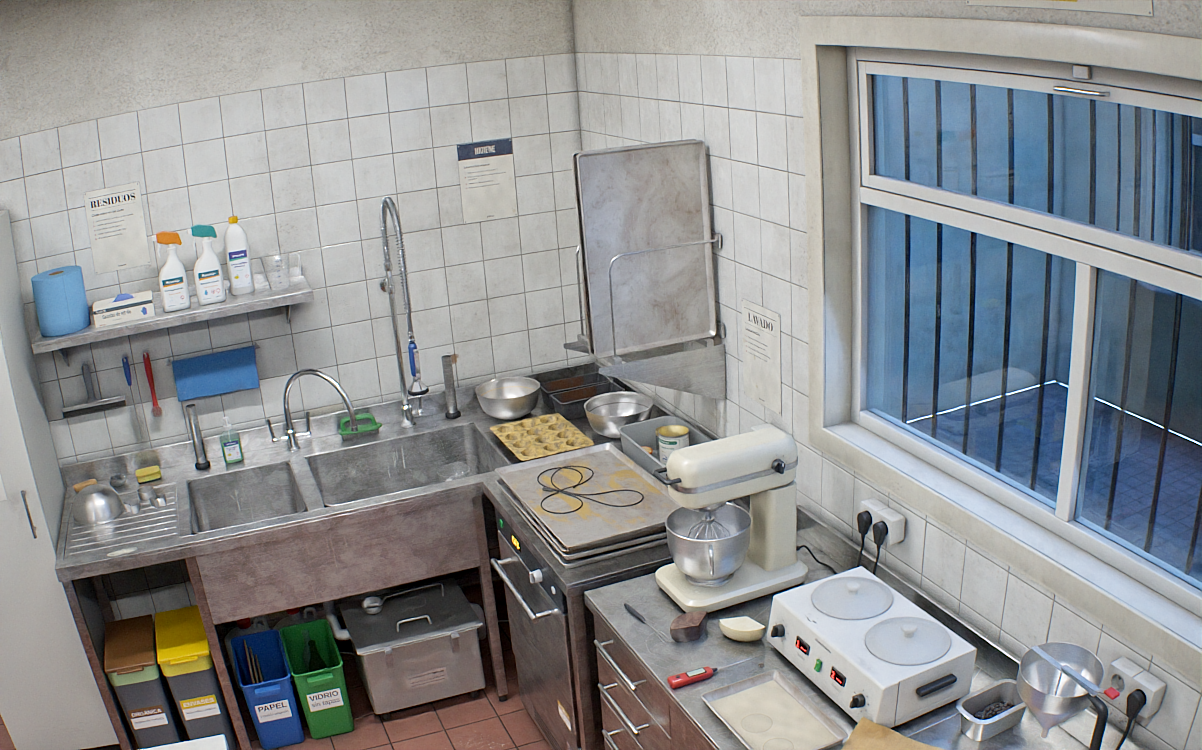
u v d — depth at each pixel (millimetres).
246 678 3709
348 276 3787
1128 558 1900
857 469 2647
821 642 2221
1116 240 1812
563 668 3017
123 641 3307
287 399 3720
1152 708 1710
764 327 2972
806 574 2673
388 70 3633
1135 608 1792
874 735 2045
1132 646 1804
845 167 2579
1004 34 1847
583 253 3057
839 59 2488
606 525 2958
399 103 3680
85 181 3310
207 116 3425
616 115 3639
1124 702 1772
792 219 2730
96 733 3293
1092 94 1739
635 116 3498
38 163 3219
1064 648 1852
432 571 3468
